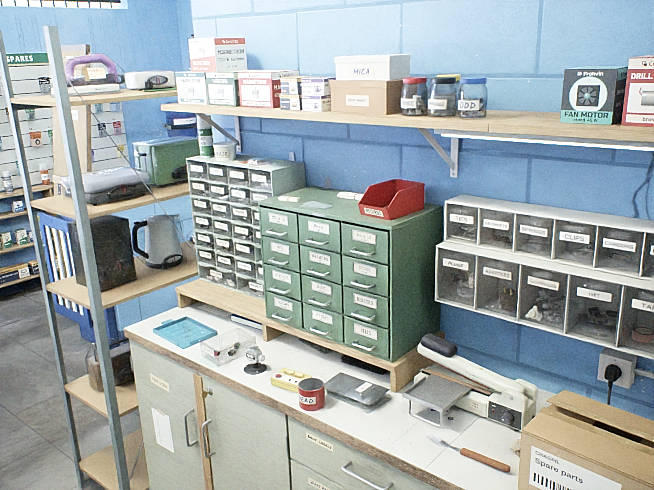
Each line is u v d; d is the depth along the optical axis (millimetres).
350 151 1983
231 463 1997
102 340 2267
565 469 1265
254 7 2095
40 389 3570
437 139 1764
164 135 5824
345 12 1860
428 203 1831
